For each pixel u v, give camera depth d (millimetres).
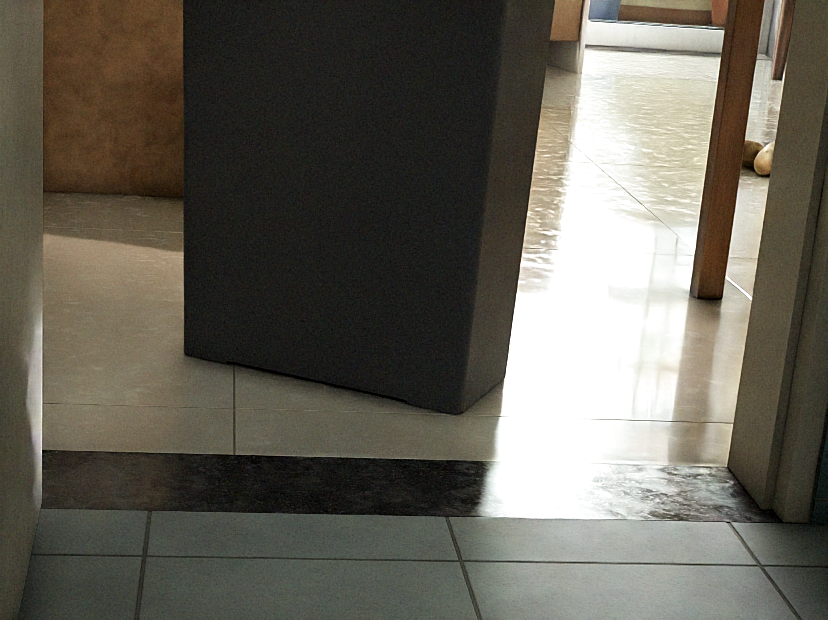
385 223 1762
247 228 1840
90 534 1413
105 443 1630
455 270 1742
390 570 1389
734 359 2095
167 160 2776
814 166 1485
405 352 1797
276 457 1628
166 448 1629
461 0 1652
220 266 1871
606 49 5817
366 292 1797
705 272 2377
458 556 1431
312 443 1675
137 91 2732
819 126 1476
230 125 1811
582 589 1381
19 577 1238
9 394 1100
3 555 1105
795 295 1523
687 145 3799
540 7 1756
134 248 2423
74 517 1446
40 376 1394
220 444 1652
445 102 1691
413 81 1700
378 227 1767
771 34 5929
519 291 2350
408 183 1737
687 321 2260
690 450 1743
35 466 1366
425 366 1792
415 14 1678
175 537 1421
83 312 2075
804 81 1518
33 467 1345
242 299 1871
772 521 1564
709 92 4821
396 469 1622
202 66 1805
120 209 2674
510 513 1533
